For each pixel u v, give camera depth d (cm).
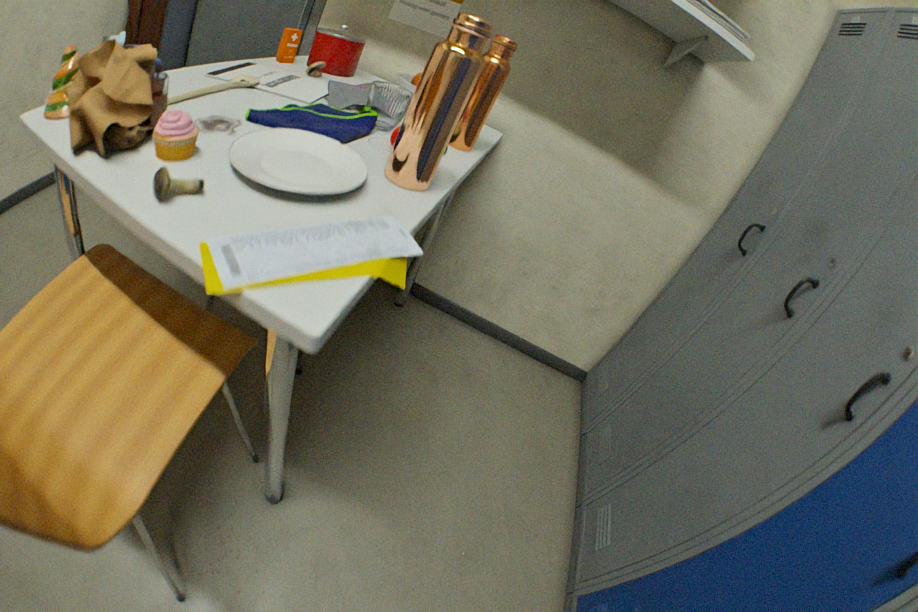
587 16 86.8
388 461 96.7
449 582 76.1
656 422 92.3
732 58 63.7
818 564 27.7
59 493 21.6
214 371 47.4
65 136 29.7
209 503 66.3
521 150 113.9
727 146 94.0
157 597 43.3
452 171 67.0
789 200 72.7
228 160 41.3
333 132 55.4
